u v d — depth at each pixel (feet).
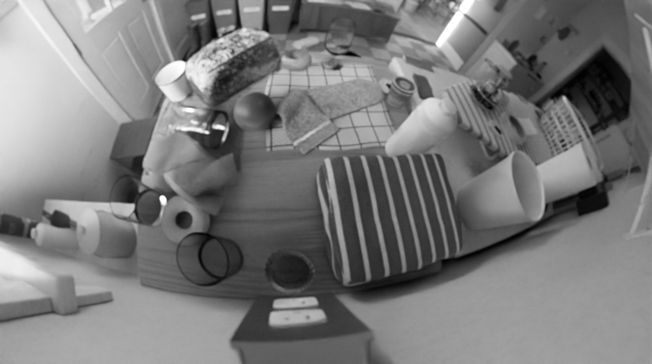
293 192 1.227
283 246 1.107
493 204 1.007
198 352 0.303
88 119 1.783
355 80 1.617
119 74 2.380
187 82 1.199
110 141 2.543
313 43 6.027
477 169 1.536
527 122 1.681
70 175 1.453
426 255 0.882
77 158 1.616
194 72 1.045
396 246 0.877
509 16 3.764
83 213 0.720
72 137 1.445
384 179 0.984
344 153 1.377
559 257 0.488
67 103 1.181
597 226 0.487
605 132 2.267
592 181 0.663
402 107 1.638
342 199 0.903
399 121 1.571
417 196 0.991
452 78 1.984
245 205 1.147
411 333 0.431
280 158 1.286
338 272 0.857
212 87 1.130
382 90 1.669
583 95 5.296
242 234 1.086
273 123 1.359
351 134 1.434
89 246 0.661
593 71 3.669
